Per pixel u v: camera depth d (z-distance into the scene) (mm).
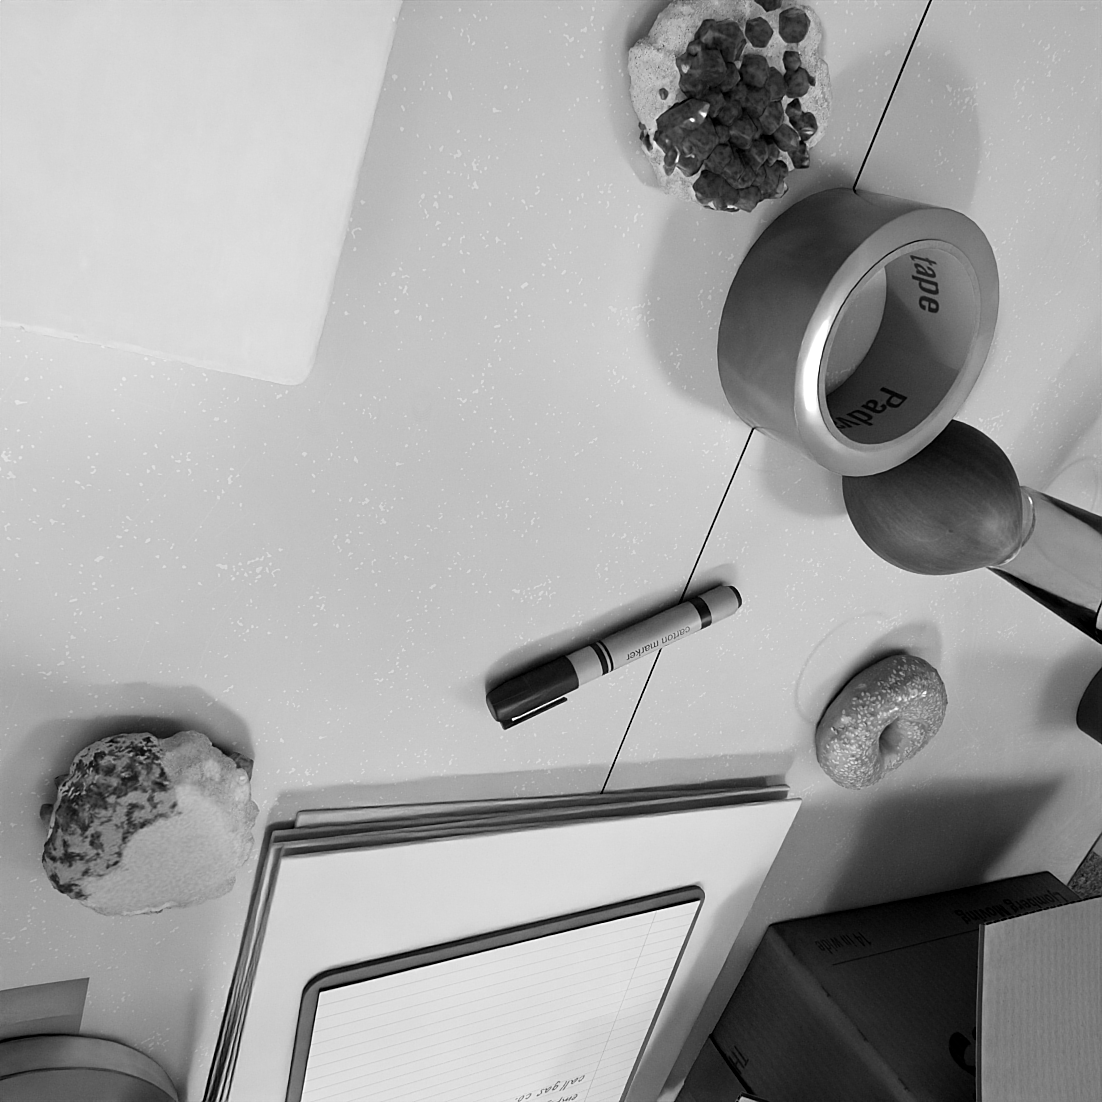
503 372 331
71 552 289
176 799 319
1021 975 506
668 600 425
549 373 340
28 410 265
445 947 428
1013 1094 496
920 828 650
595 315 337
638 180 321
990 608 558
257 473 306
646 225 330
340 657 355
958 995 604
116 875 320
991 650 581
